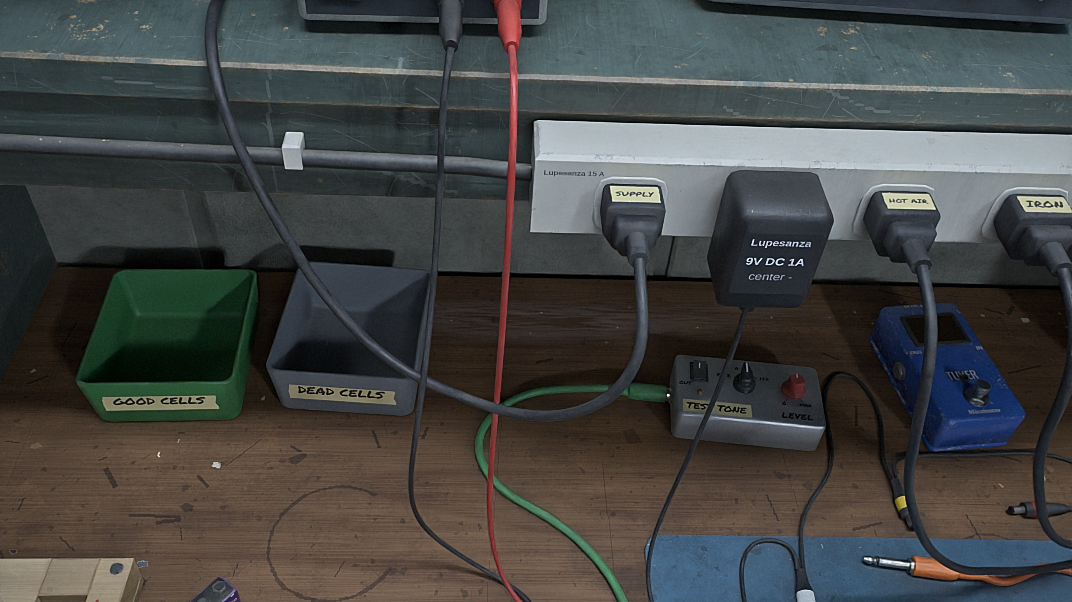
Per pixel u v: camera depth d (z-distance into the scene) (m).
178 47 0.424
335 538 0.662
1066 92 0.440
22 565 0.604
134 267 0.856
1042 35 0.475
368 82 0.425
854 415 0.765
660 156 0.429
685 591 0.646
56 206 0.805
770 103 0.439
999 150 0.446
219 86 0.411
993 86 0.439
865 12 0.483
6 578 0.598
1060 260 0.422
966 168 0.436
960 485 0.724
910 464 0.469
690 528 0.683
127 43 0.424
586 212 0.447
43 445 0.703
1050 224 0.436
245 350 0.733
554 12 0.466
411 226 0.830
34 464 0.691
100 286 0.819
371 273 0.786
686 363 0.752
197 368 0.757
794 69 0.441
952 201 0.449
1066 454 0.750
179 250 0.843
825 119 0.446
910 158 0.438
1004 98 0.441
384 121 0.445
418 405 0.488
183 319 0.793
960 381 0.745
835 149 0.440
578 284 0.854
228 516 0.670
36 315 0.791
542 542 0.669
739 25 0.467
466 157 0.453
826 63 0.446
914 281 0.893
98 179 0.465
